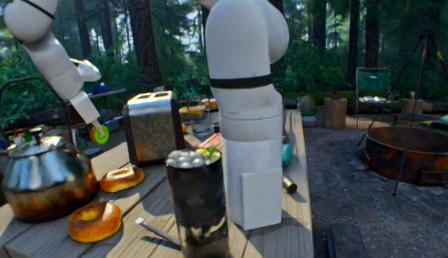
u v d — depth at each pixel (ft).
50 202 1.279
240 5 0.838
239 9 0.842
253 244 1.081
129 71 26.792
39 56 1.350
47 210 1.280
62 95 1.600
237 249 1.057
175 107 1.942
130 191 1.657
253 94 0.951
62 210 1.332
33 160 1.261
